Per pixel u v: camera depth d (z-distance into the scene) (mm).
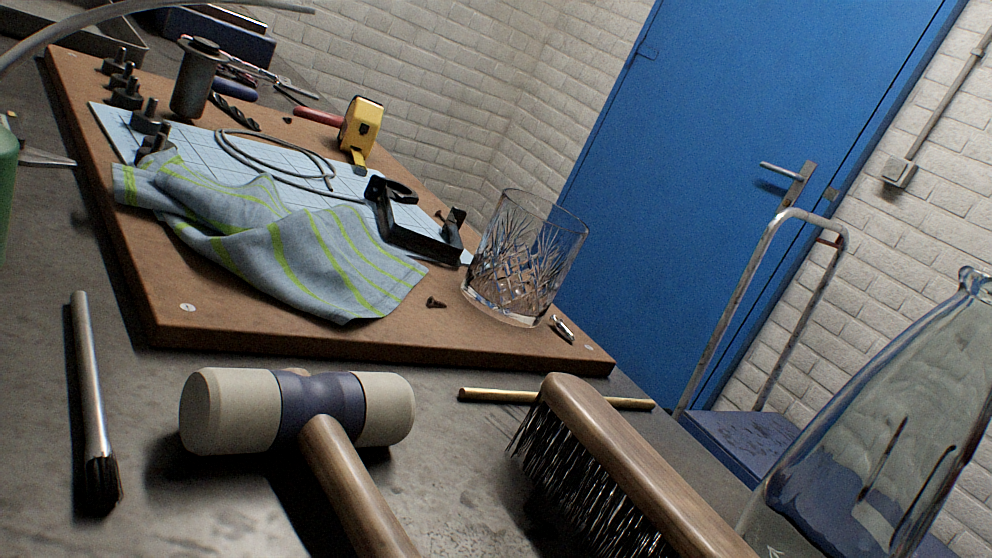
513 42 3351
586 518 440
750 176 2514
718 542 353
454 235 718
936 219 2120
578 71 3263
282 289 474
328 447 350
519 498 428
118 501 304
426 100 3268
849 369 2247
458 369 540
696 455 586
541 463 473
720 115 2631
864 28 2287
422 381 501
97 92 687
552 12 3381
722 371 2502
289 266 494
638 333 2782
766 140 2486
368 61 3036
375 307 528
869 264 2242
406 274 612
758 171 2494
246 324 437
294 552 320
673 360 2652
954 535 1997
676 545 356
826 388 2292
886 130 2253
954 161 2104
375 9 2944
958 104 2115
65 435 323
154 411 361
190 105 708
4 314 378
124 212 497
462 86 3330
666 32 2857
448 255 673
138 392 368
